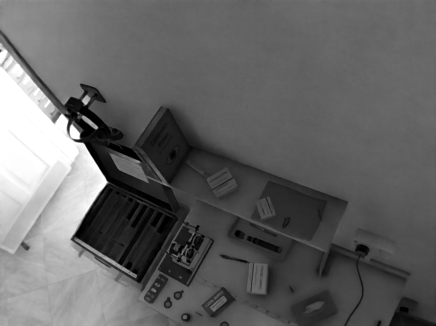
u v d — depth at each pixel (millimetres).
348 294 1416
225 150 1244
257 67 783
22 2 1021
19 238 2918
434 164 730
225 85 907
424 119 640
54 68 1377
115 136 1515
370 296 1385
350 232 1302
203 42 799
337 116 784
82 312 2518
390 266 1374
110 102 1392
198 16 730
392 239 1166
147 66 1014
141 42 920
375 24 527
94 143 1748
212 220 1740
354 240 1223
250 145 1120
